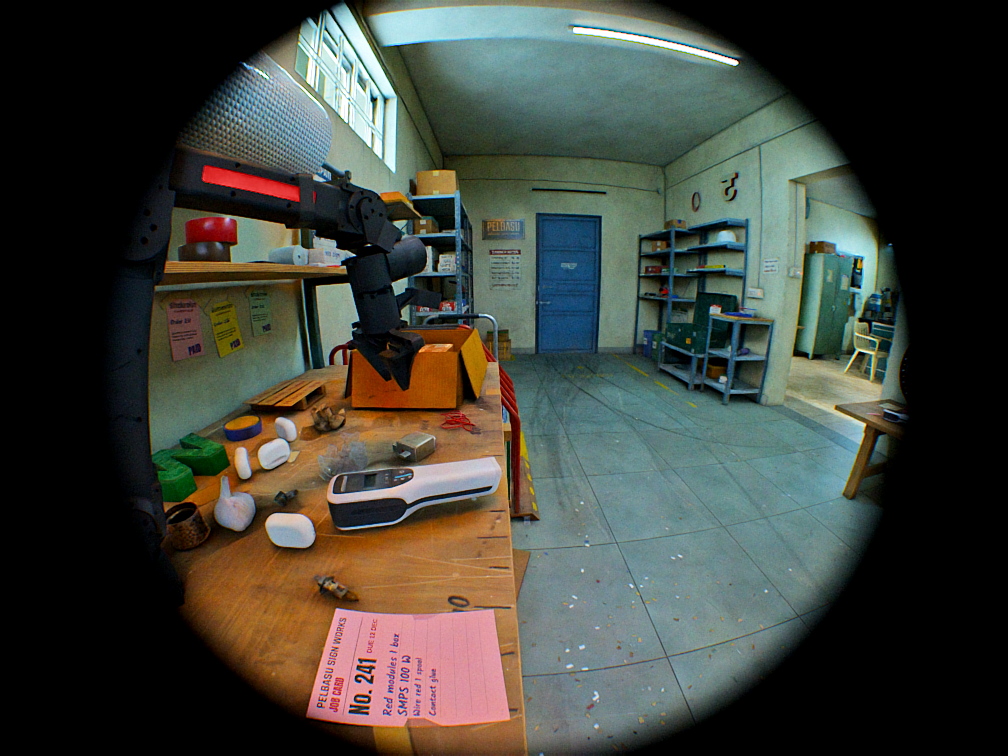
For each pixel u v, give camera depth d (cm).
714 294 348.2
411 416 73.2
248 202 25.4
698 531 133.2
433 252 282.2
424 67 215.9
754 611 87.1
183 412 58.0
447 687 19.5
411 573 31.2
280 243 95.1
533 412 283.0
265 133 46.1
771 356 270.4
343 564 31.5
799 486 152.9
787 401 286.5
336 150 125.8
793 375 380.0
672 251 374.6
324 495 43.6
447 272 268.8
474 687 19.6
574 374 397.9
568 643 87.8
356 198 35.2
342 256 143.4
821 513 127.7
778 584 95.4
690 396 312.9
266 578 27.8
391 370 44.0
